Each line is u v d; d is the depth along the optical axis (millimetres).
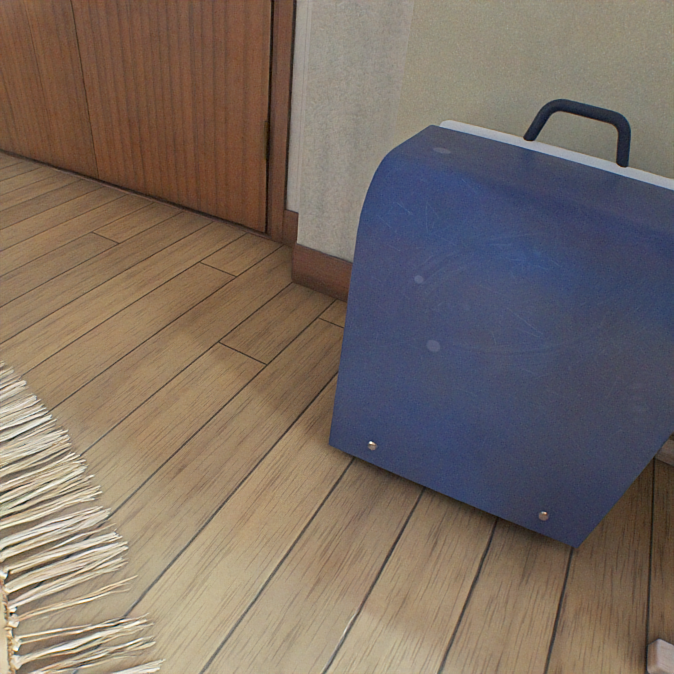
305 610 366
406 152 333
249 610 362
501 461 382
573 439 339
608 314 279
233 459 476
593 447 334
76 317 627
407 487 467
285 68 647
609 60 400
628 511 456
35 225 821
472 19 438
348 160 590
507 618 369
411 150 338
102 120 882
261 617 359
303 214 666
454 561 408
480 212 297
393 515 441
